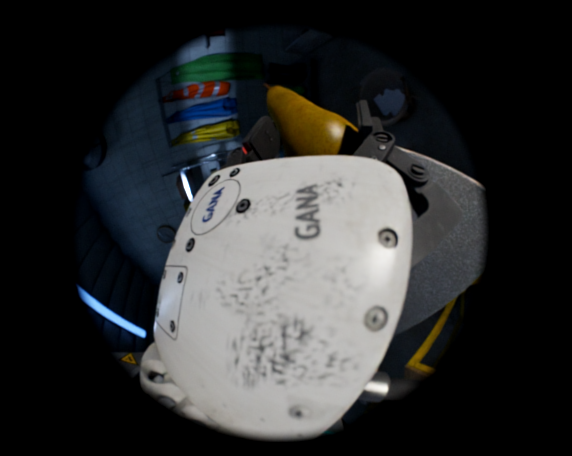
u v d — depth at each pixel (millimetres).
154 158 1252
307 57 916
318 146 88
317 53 944
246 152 95
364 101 62
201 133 1253
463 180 127
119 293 1282
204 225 52
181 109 1087
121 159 1031
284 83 1305
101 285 970
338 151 85
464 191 130
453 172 141
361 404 1256
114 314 966
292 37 878
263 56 1005
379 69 461
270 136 105
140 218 1531
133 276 1695
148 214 1566
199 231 52
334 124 82
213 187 65
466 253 142
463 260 149
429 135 555
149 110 915
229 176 64
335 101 1153
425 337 800
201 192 70
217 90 1057
